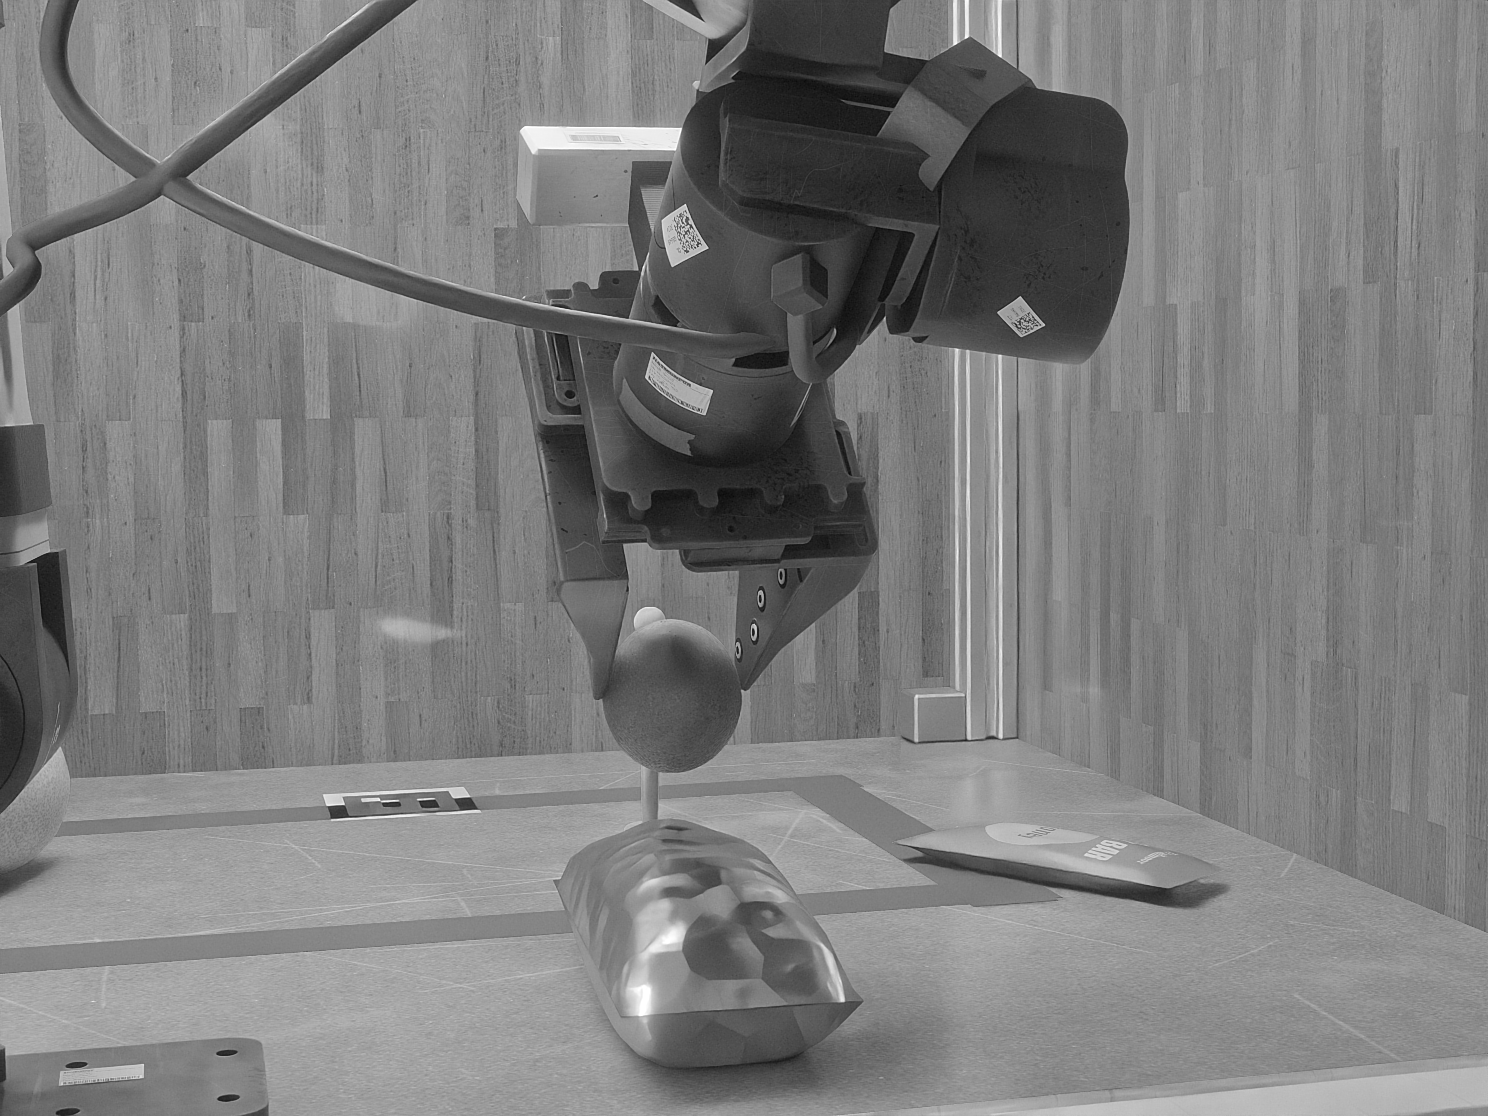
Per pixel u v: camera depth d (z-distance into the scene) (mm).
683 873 633
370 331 1118
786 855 895
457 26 1118
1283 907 796
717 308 573
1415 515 794
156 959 738
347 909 808
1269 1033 640
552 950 745
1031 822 959
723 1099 585
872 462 1189
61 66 515
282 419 1110
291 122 1101
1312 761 873
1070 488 1108
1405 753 805
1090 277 569
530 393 659
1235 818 940
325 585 1121
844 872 862
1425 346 784
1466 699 765
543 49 1130
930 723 1178
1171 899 811
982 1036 640
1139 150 1016
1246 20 910
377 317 1118
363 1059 624
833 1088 594
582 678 1157
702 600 1171
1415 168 787
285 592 1116
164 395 1095
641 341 562
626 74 1141
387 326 1120
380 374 1120
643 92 1144
